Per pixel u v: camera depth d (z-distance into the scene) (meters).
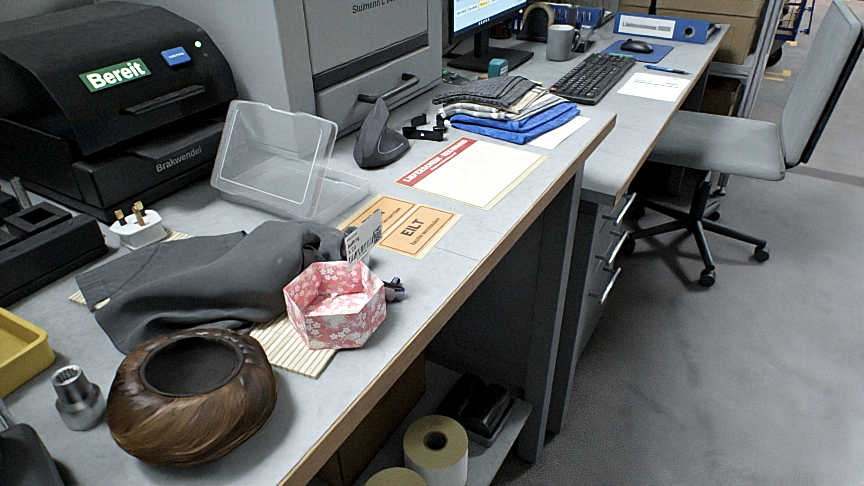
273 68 0.727
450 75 1.544
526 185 0.728
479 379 1.274
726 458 1.411
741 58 2.283
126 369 0.383
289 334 0.492
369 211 0.676
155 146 0.656
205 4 0.735
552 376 1.268
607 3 2.347
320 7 0.741
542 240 1.055
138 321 0.499
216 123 0.714
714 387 1.607
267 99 0.761
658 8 2.354
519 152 0.811
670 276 2.050
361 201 0.698
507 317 1.449
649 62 1.741
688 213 2.188
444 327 1.595
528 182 0.735
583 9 2.147
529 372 1.244
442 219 0.658
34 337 0.467
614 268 2.096
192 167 0.727
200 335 0.422
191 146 0.664
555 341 1.189
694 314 1.873
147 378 0.391
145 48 0.664
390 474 1.027
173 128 0.713
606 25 2.176
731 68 2.288
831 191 2.572
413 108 0.972
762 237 2.257
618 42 1.941
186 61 0.690
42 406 0.433
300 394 0.440
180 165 0.710
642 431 1.485
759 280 2.022
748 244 2.217
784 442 1.447
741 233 2.110
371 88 0.875
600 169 1.124
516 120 0.862
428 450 1.069
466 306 1.508
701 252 2.033
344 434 0.430
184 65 0.690
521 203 0.689
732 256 2.150
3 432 0.359
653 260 2.135
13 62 0.584
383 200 0.698
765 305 1.905
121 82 0.628
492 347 1.532
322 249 0.574
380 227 0.518
